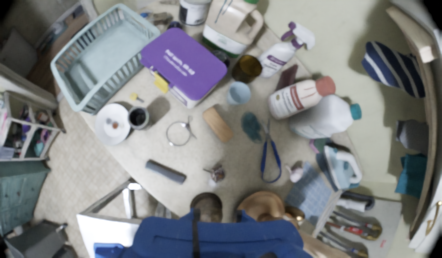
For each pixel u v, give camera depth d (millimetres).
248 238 145
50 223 776
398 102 225
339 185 545
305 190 525
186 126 421
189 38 328
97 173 1083
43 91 758
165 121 419
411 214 166
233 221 417
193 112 442
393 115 264
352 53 283
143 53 296
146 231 142
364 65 199
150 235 137
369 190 493
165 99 424
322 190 554
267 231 155
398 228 199
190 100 332
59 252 585
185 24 453
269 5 360
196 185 424
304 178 527
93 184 1058
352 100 393
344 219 512
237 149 466
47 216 778
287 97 408
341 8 207
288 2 309
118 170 1146
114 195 778
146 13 410
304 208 518
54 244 542
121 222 443
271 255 65
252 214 432
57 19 829
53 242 543
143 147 396
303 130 470
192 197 417
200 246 134
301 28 268
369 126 386
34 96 596
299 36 289
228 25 344
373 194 454
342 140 535
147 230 144
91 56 361
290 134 525
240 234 153
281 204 454
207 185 432
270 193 445
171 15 451
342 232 466
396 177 340
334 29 275
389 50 125
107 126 364
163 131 415
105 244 394
